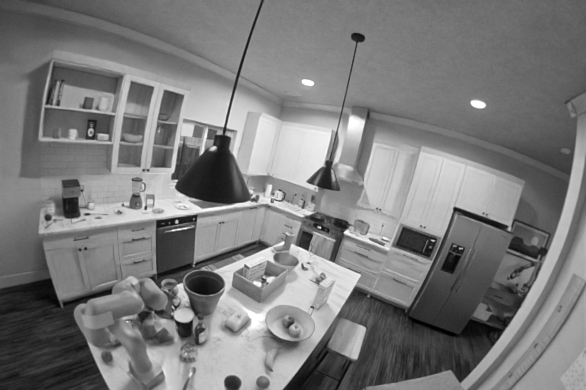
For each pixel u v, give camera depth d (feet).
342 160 11.735
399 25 3.422
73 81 4.175
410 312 8.670
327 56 6.095
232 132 11.963
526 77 2.650
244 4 3.879
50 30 2.685
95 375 2.881
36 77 3.009
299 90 10.832
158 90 6.311
